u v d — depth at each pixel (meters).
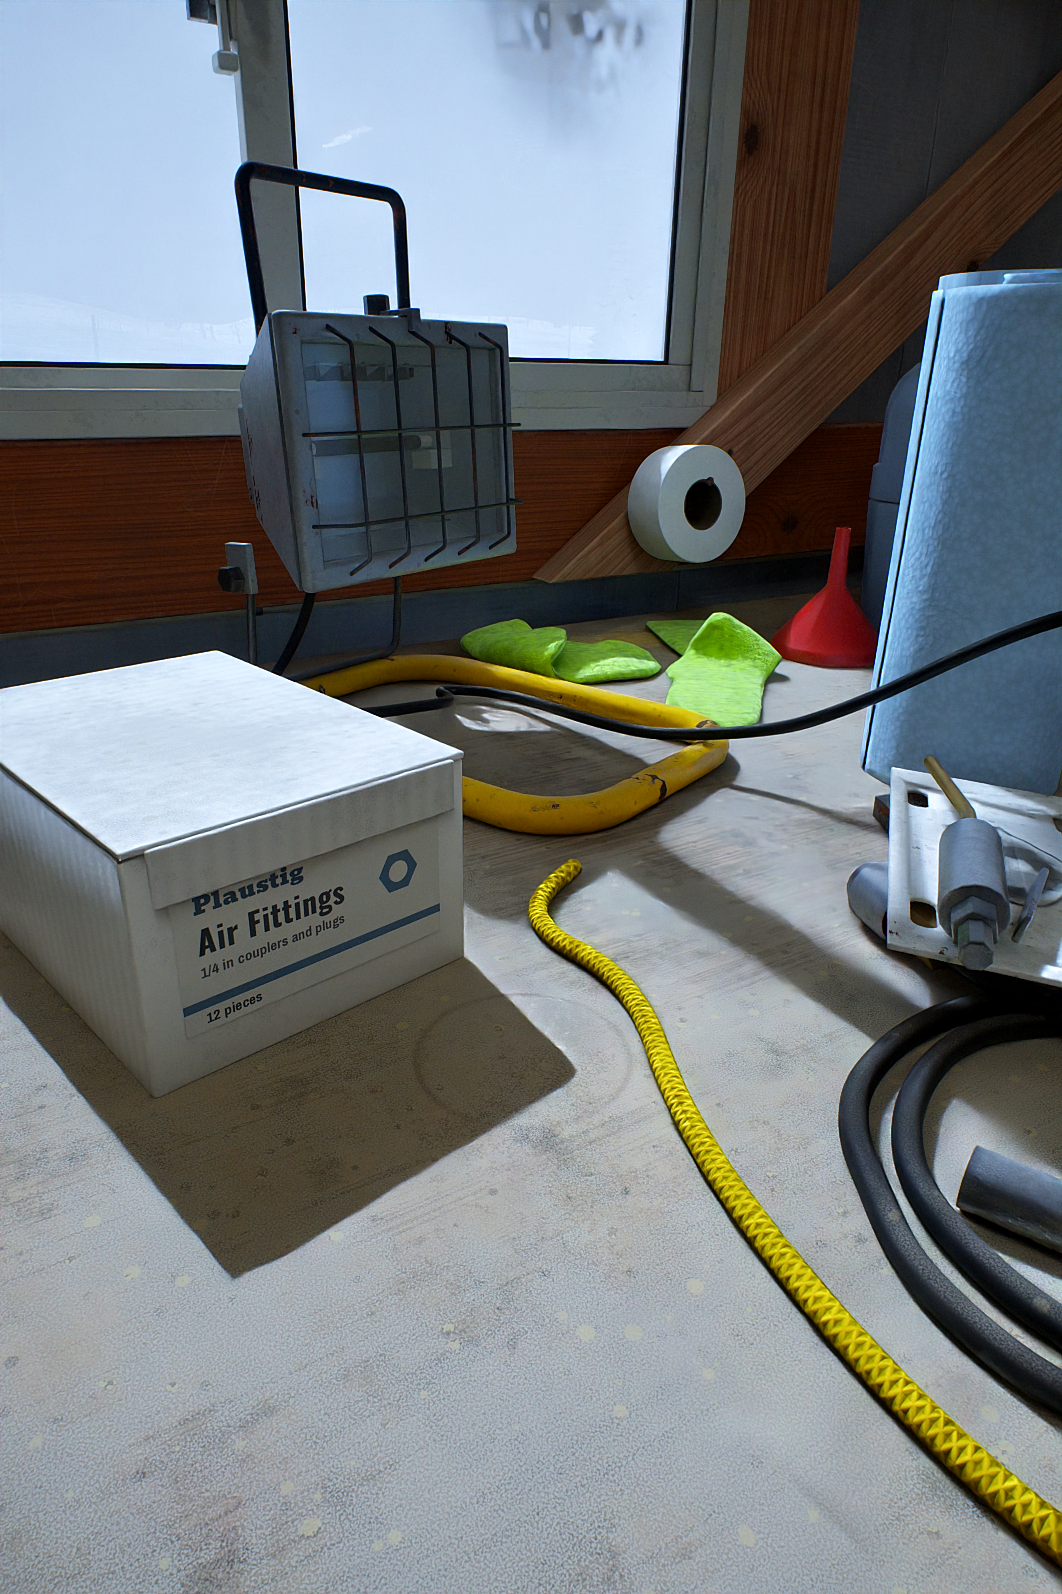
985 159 1.091
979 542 0.550
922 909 0.438
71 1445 0.241
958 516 0.554
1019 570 0.546
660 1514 0.229
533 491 0.978
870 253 1.085
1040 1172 0.303
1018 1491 0.227
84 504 0.780
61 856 0.358
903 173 1.125
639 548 1.020
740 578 1.207
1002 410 0.524
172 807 0.349
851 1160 0.323
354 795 0.369
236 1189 0.317
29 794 0.367
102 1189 0.316
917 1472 0.239
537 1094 0.360
